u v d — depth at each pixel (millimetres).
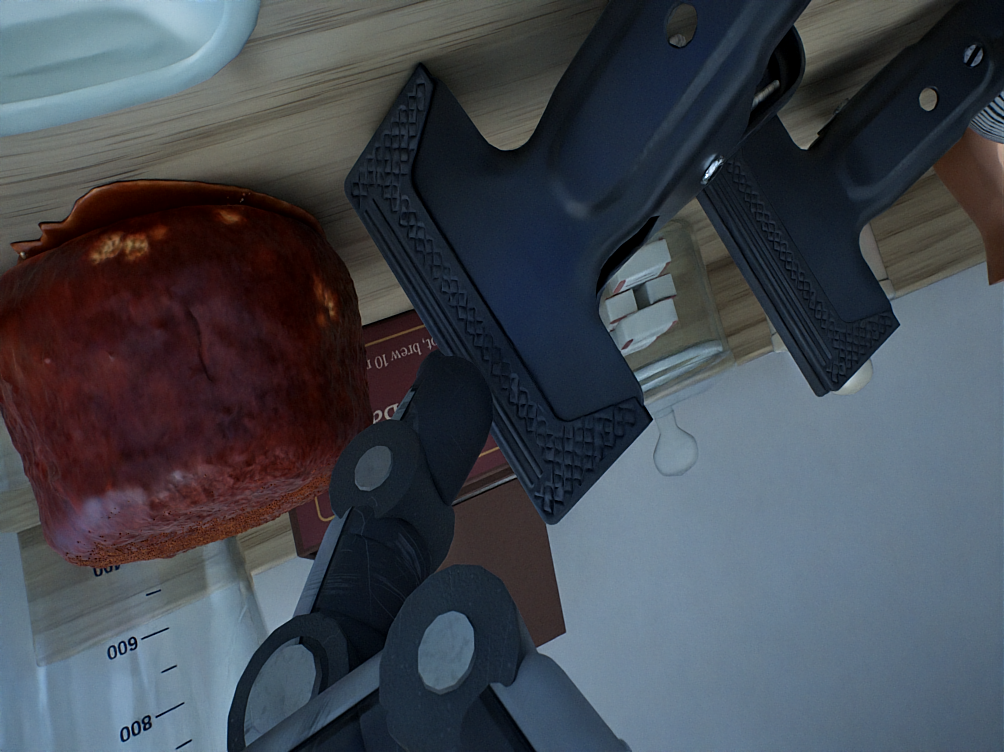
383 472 121
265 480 166
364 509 117
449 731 68
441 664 71
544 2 155
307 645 105
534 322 150
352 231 215
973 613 488
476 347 153
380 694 72
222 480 158
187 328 154
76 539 161
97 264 152
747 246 231
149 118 140
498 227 151
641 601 454
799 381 497
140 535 164
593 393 146
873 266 356
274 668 103
